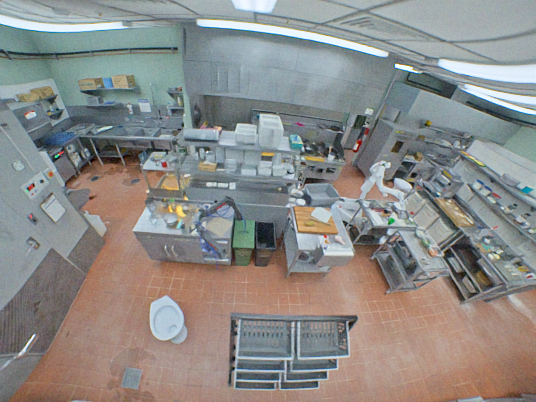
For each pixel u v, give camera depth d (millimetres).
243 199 2443
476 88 2098
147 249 2291
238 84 2736
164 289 2368
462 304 2553
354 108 3002
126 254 2654
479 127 3618
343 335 1384
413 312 2448
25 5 1150
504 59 819
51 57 2916
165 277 2494
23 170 1381
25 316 1366
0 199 1187
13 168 1285
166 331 1804
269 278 2686
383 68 2534
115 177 3979
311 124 4281
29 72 2720
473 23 553
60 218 1873
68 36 2720
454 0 453
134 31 2853
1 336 1200
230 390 1665
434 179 3543
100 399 1385
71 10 1141
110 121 4050
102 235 2796
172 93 3707
